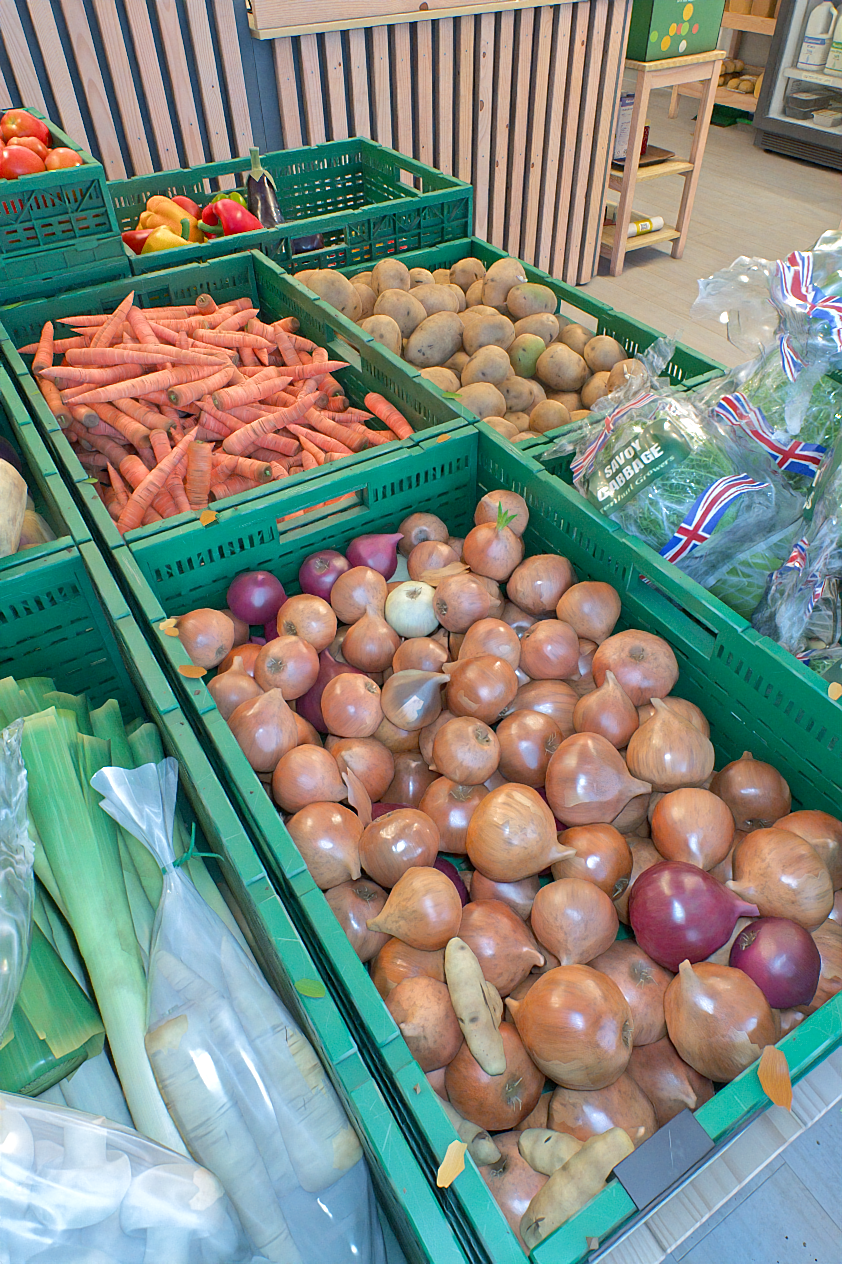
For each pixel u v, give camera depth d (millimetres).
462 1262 333
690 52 2588
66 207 1069
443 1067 521
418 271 1235
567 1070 461
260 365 1068
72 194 1071
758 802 609
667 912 514
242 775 528
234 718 633
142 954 534
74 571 678
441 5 2070
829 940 540
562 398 1138
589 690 718
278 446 936
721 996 472
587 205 2723
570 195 2677
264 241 1234
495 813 554
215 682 675
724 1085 601
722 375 1033
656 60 2538
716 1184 557
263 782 741
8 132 1115
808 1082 601
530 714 643
